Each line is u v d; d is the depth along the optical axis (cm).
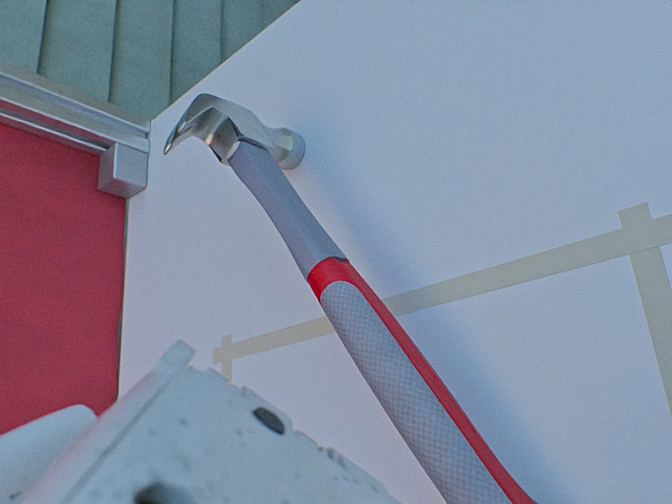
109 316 56.7
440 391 26.6
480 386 29.5
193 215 51.9
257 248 44.5
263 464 7.0
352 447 34.3
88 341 54.5
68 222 56.4
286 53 47.2
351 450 34.3
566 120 29.3
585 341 26.4
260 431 8.0
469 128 33.3
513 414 28.0
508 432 28.0
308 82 44.4
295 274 40.9
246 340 43.1
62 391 51.3
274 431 8.4
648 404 24.1
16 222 52.6
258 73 49.4
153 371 9.1
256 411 8.6
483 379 29.5
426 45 36.9
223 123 36.3
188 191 53.4
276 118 46.3
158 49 109.2
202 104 34.5
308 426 37.0
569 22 30.3
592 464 25.1
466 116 33.6
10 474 9.7
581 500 25.1
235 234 46.9
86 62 97.0
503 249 30.2
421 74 36.6
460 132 33.6
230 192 48.6
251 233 45.4
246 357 42.7
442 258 32.7
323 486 7.6
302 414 37.6
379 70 39.3
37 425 10.5
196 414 7.0
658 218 25.3
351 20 42.5
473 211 31.9
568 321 27.1
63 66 94.0
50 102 54.6
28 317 51.3
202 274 49.0
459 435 25.0
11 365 48.7
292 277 41.1
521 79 31.6
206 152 52.6
